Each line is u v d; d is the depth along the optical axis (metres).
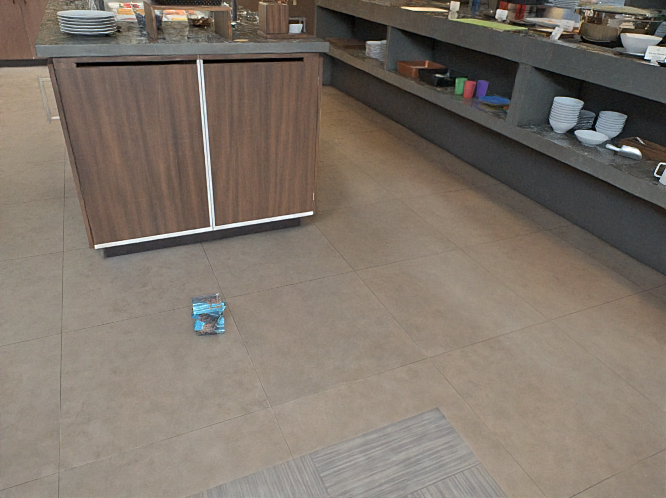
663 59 2.092
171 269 2.166
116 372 1.633
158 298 1.984
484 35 2.879
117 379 1.607
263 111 2.103
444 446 1.458
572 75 2.393
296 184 2.351
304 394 1.598
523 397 1.641
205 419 1.492
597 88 2.757
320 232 2.528
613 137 2.696
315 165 2.346
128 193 2.034
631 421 1.580
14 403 1.502
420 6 3.889
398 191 3.028
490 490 1.345
